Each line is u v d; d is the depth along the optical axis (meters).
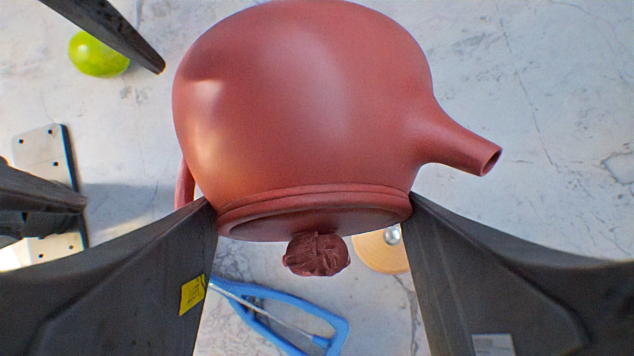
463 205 0.403
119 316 0.074
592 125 0.390
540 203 0.392
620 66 0.391
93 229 0.468
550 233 0.388
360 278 0.414
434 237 0.109
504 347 0.074
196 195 0.451
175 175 0.457
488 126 0.406
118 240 0.089
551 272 0.061
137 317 0.082
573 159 0.390
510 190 0.397
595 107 0.391
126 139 0.471
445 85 0.417
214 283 0.419
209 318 0.436
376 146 0.109
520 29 0.409
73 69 0.491
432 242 0.111
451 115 0.413
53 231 0.451
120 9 0.488
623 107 0.387
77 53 0.430
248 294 0.416
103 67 0.438
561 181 0.390
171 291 0.100
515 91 0.405
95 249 0.083
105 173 0.472
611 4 0.397
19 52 0.507
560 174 0.391
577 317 0.056
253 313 0.417
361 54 0.105
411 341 0.400
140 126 0.470
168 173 0.459
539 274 0.064
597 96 0.392
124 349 0.077
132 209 0.462
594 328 0.053
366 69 0.105
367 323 0.408
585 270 0.054
